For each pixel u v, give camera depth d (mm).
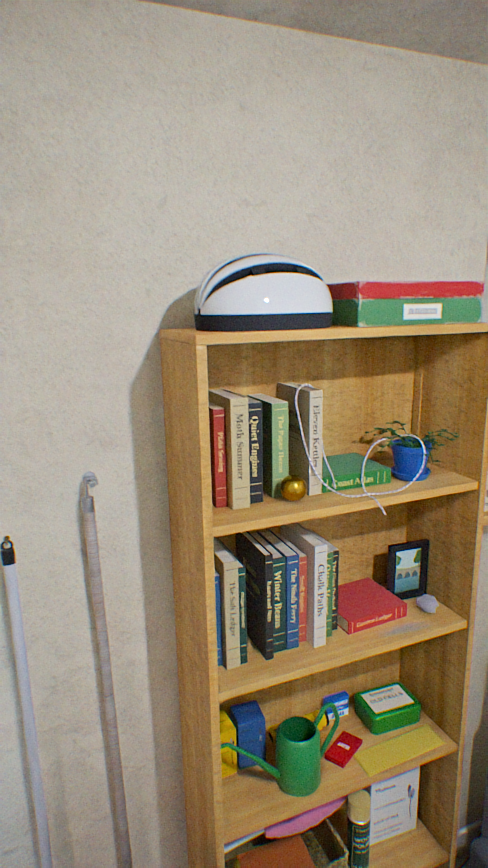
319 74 1180
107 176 1062
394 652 1575
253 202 1182
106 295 1106
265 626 1169
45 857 1263
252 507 1105
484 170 1391
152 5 1032
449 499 1332
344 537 1423
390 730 1443
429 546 1418
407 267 1363
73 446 1142
